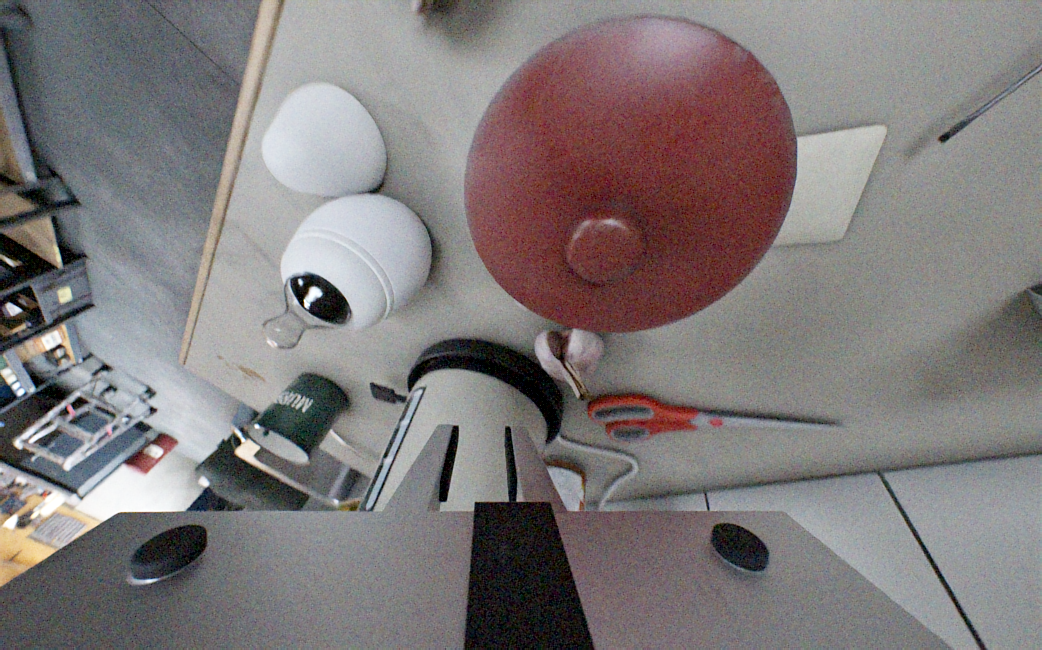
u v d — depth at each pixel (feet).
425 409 0.964
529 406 1.036
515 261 0.423
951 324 0.694
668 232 0.347
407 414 0.992
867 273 0.673
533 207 0.368
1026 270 0.604
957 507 0.860
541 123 0.317
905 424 0.881
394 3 0.591
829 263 0.680
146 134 4.597
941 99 0.498
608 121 0.301
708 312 0.819
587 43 0.275
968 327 0.690
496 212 0.388
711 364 0.918
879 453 0.967
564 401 1.187
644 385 1.035
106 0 3.601
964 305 0.665
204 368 1.799
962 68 0.474
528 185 0.355
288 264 0.643
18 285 6.160
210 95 3.992
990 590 0.752
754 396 0.951
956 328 0.697
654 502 1.422
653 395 1.053
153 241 6.082
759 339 0.831
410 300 0.794
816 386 0.876
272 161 0.636
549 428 1.221
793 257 0.690
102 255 6.810
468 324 1.062
